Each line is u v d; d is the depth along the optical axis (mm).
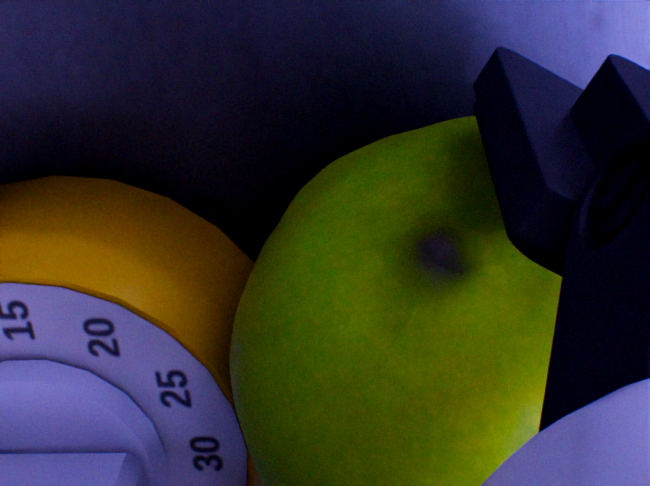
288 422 123
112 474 155
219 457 166
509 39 160
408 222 120
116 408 158
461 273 116
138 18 164
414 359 115
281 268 127
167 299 156
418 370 115
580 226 84
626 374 68
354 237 123
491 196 122
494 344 115
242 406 134
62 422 159
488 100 113
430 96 165
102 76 169
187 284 159
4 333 158
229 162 174
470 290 116
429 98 166
